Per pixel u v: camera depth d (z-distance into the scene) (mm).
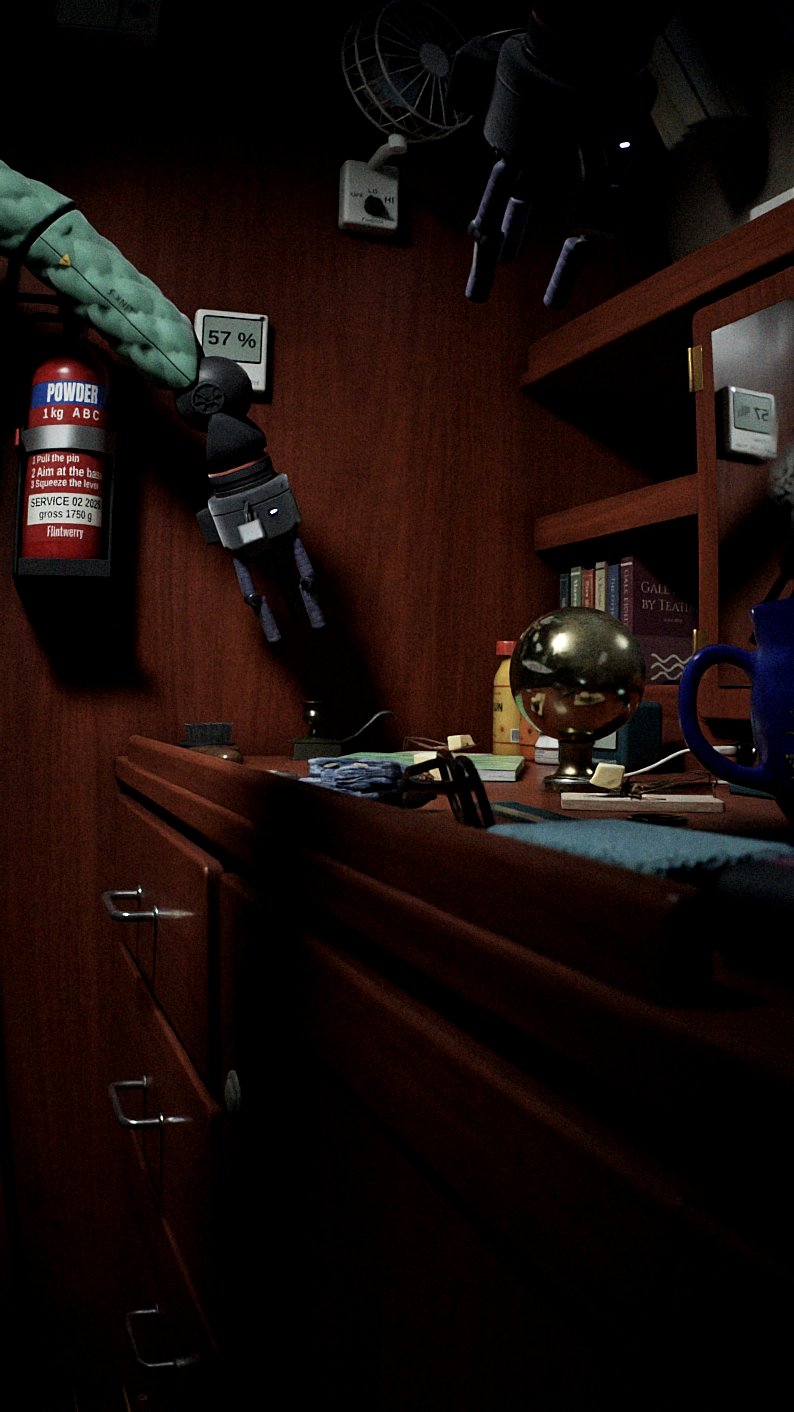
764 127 1082
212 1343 719
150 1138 964
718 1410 193
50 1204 1198
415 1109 356
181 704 1233
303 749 1186
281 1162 542
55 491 1083
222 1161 695
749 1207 209
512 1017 294
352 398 1285
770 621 573
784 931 246
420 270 1307
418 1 1113
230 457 1048
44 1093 1194
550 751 1161
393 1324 387
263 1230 584
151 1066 936
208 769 713
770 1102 192
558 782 799
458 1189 322
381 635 1308
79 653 1193
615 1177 238
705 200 1270
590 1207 248
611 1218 239
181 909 765
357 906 417
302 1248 508
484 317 1337
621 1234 234
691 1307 206
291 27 1235
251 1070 601
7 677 1168
